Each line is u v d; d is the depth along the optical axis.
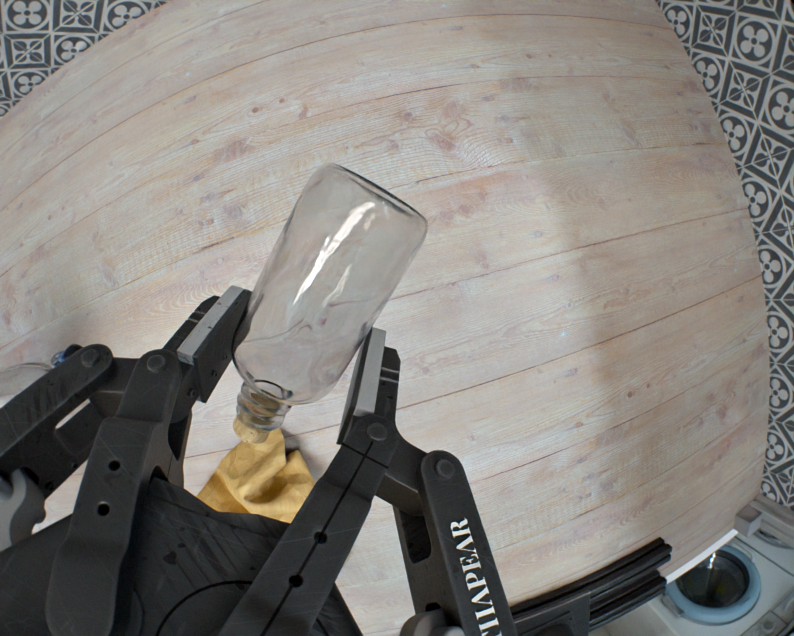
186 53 0.286
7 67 0.209
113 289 0.301
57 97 0.280
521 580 0.335
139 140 0.292
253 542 0.051
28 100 0.276
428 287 0.311
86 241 0.296
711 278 0.319
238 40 0.288
